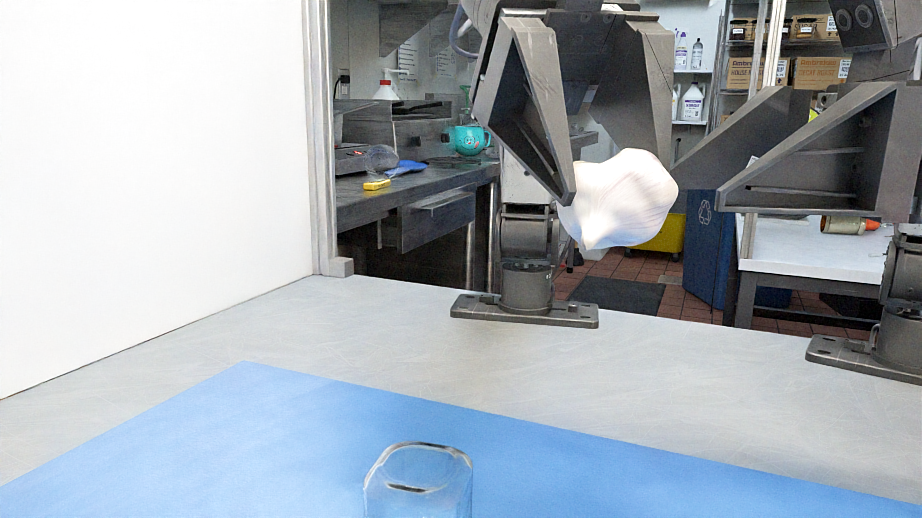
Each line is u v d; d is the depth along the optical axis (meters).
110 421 0.546
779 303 3.518
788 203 0.336
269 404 0.578
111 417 0.552
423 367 0.666
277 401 0.584
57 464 0.479
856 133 0.327
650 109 0.373
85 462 0.482
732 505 0.445
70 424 0.540
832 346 0.716
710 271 3.533
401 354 0.699
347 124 1.932
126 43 0.658
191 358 0.678
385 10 2.542
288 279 0.952
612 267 4.363
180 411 0.562
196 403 0.577
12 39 0.555
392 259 2.531
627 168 0.347
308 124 0.947
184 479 0.463
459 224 1.884
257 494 0.447
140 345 0.711
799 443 0.530
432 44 3.001
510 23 0.350
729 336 0.770
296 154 0.936
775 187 0.333
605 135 4.907
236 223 0.837
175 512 0.427
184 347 0.708
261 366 0.659
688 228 3.764
